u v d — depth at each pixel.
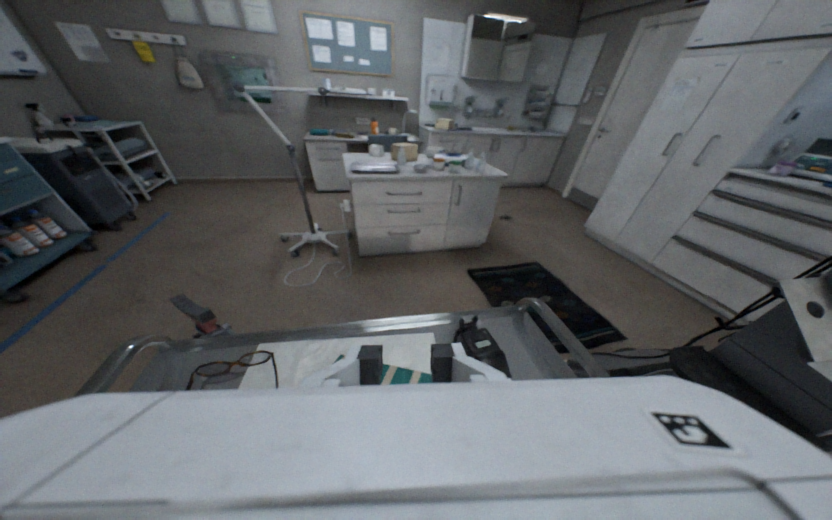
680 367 0.563
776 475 0.061
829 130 1.609
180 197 2.966
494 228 2.787
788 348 0.486
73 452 0.063
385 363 0.598
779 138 1.553
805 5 1.311
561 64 3.484
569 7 3.107
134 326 1.442
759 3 1.447
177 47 2.581
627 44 2.753
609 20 2.891
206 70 2.731
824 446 0.445
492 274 2.062
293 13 2.614
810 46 1.333
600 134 3.166
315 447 0.066
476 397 0.085
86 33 2.392
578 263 2.291
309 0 2.582
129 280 1.753
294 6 2.584
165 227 2.376
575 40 3.303
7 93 2.102
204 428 0.071
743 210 1.615
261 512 0.053
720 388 0.526
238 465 0.060
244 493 0.054
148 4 2.367
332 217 2.770
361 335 0.662
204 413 0.076
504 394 0.087
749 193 1.581
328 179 3.244
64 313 1.488
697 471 0.062
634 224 2.245
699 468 0.062
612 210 2.414
